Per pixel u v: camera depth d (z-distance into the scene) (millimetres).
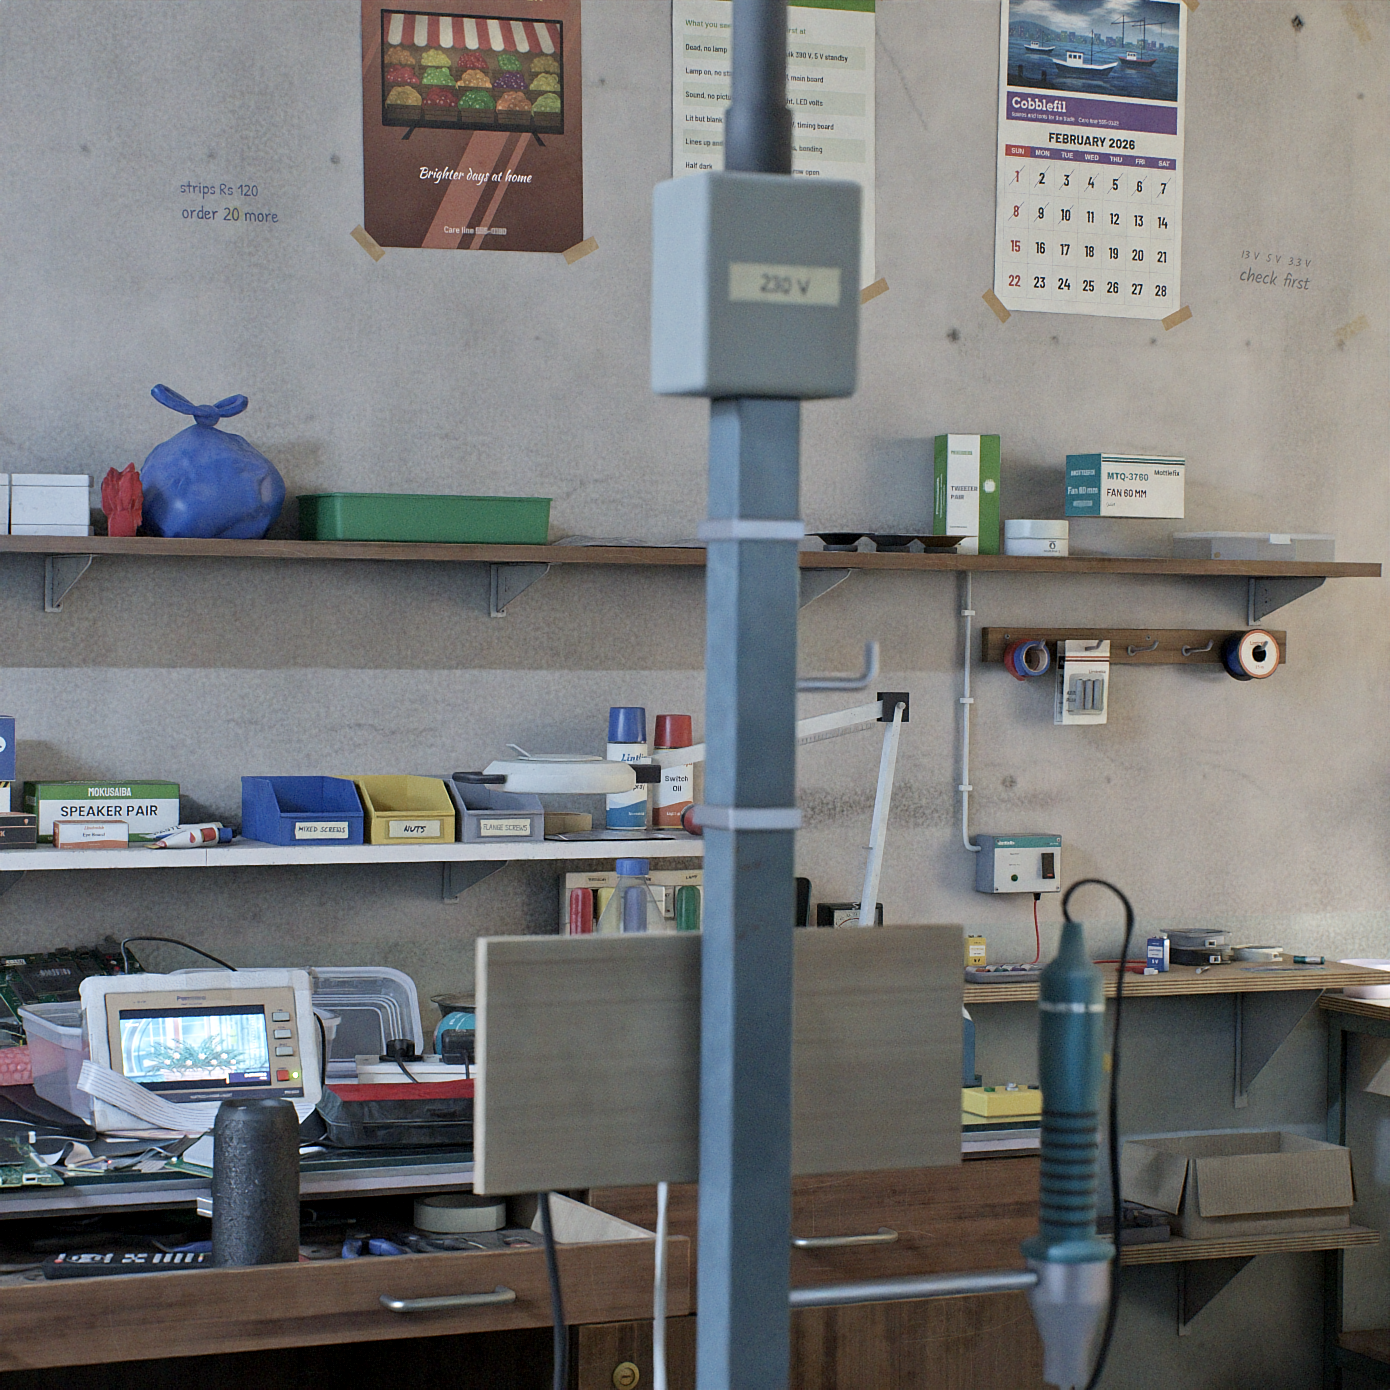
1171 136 4857
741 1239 1910
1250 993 4919
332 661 4358
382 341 4375
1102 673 4775
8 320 4175
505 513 4245
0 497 4037
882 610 4685
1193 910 4906
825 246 1900
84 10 4205
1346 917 5016
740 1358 1912
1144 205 4841
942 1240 3655
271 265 4312
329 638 4356
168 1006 3580
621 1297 3172
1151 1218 4642
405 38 4377
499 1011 1890
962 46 4715
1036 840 4737
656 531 4541
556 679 4487
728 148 1911
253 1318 3024
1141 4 4831
